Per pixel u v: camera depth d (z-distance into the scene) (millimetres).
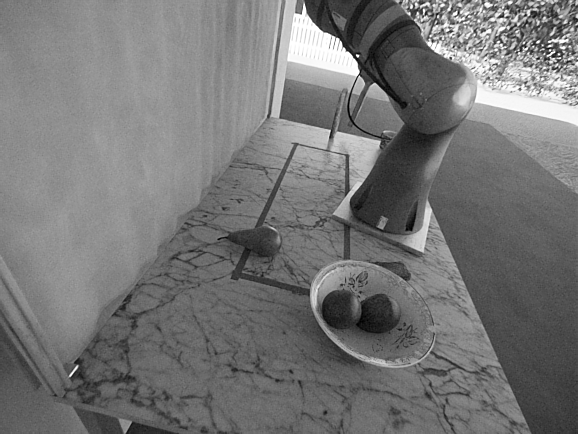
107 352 486
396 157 811
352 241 836
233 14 806
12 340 367
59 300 406
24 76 306
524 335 1610
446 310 687
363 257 788
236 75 958
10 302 309
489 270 2019
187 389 462
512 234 2465
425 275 773
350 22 761
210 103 791
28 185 327
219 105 863
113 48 406
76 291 444
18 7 285
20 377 501
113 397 437
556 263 2227
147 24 461
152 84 510
